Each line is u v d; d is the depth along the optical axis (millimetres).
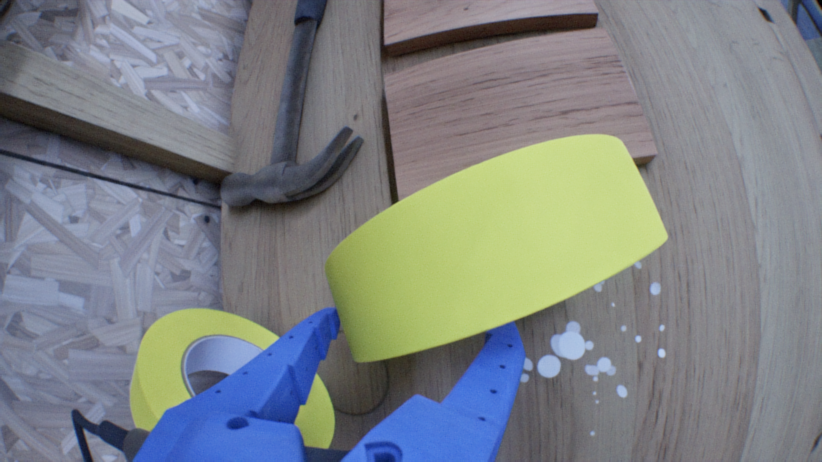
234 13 326
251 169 280
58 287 138
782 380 109
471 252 70
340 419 224
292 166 244
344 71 257
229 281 276
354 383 223
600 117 169
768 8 111
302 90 253
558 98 179
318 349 103
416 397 57
